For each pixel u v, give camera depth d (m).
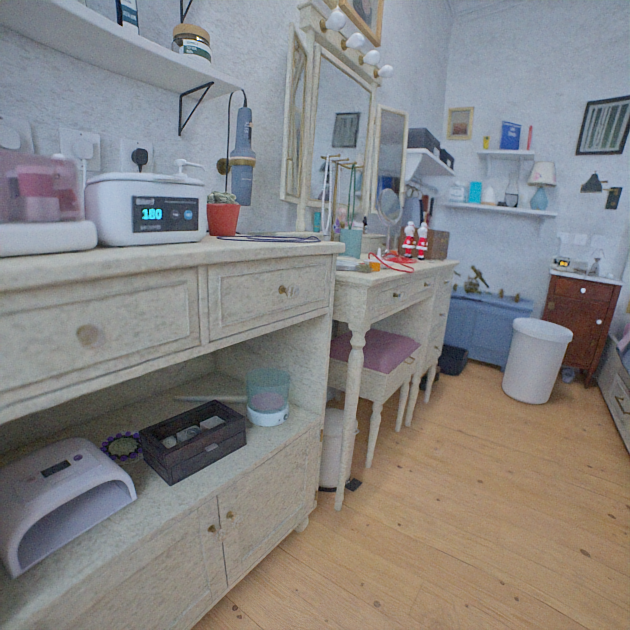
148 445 0.586
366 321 0.849
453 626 0.690
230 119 0.903
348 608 0.731
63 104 0.568
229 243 0.548
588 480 1.165
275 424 0.775
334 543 0.923
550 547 0.889
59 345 0.323
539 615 0.714
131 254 0.360
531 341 1.686
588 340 1.906
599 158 1.920
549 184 2.057
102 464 0.488
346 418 0.938
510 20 2.015
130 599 0.466
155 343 0.422
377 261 0.998
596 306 1.842
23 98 0.520
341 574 0.823
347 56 1.116
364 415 1.635
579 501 1.062
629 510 1.025
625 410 1.434
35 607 0.352
